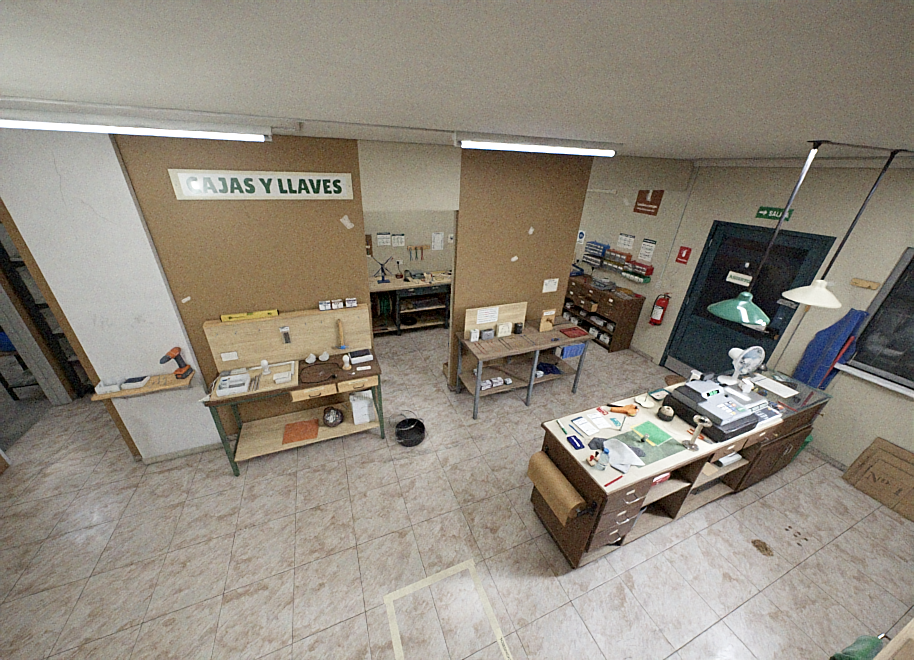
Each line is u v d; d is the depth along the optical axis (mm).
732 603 2170
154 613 2028
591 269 5790
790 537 2583
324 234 2805
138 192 2251
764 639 2006
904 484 2781
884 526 2690
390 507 2705
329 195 2682
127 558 2301
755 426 2321
